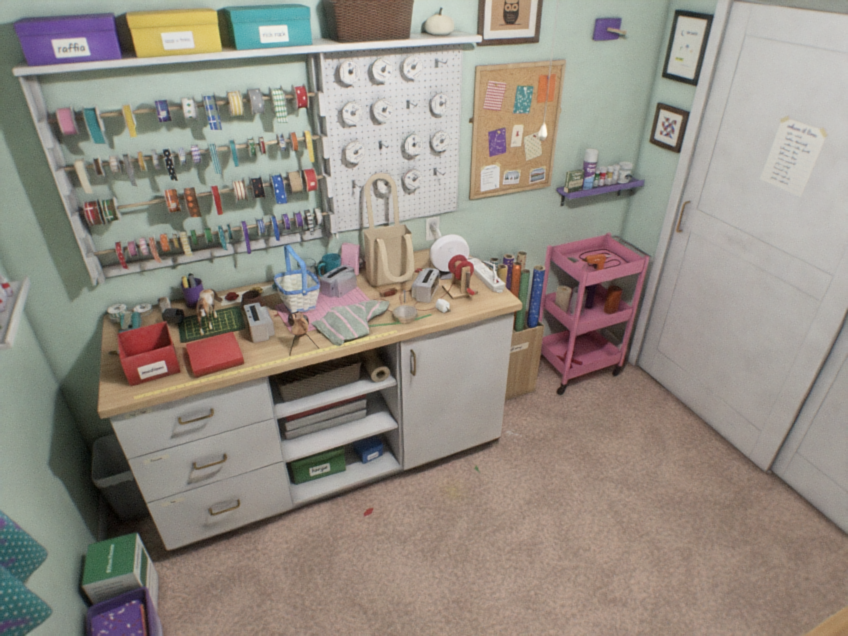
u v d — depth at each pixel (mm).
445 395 2443
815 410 2416
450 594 2190
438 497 2578
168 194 1999
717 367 2826
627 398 3147
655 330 3176
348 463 2605
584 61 2548
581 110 2680
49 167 1880
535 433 2919
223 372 1928
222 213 2104
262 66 2002
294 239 2380
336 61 2085
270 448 2177
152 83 1884
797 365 2408
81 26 1594
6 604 1277
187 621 2085
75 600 1868
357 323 2122
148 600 1929
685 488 2624
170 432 1945
